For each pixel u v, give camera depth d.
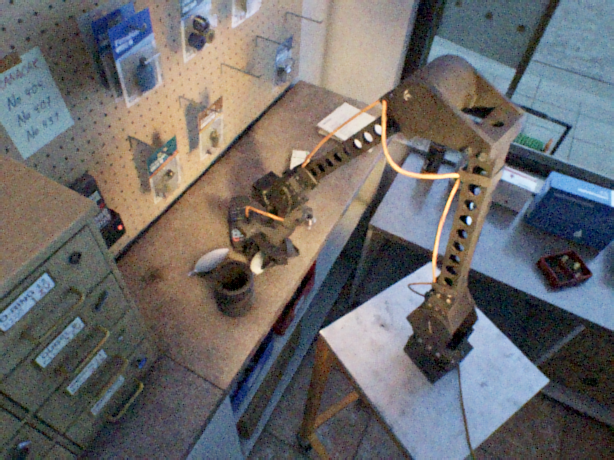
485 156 0.482
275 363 1.461
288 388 1.725
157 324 0.904
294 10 1.261
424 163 1.631
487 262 1.426
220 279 0.897
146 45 0.695
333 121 1.329
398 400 0.810
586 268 1.400
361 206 1.707
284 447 1.592
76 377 0.635
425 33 1.518
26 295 0.487
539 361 1.585
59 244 0.491
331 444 1.608
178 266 0.995
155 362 0.855
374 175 1.600
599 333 1.436
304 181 0.809
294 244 1.053
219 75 1.059
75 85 0.709
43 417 0.606
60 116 0.707
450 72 0.505
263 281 0.984
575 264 1.409
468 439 0.771
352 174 1.216
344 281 1.935
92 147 0.795
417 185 1.628
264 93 1.305
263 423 1.547
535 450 1.637
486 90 0.525
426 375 0.835
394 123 0.584
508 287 1.385
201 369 0.851
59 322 0.517
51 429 0.642
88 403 0.702
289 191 0.837
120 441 0.764
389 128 0.595
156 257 1.006
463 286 0.698
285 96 1.423
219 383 0.837
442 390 0.827
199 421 0.792
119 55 0.655
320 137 1.306
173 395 0.818
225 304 0.883
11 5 0.573
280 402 1.690
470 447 0.764
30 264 0.465
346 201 1.151
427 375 0.832
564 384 1.710
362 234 1.864
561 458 1.626
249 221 0.853
